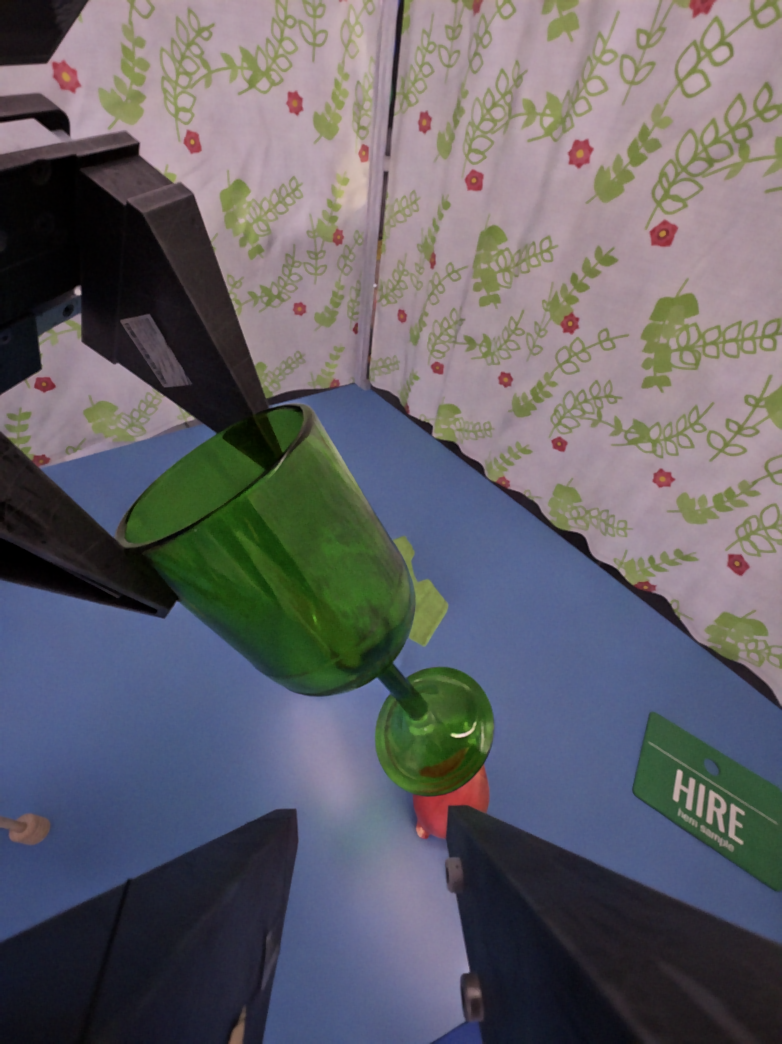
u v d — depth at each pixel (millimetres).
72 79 449
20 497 91
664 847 403
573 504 666
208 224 613
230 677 471
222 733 430
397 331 859
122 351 155
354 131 651
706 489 512
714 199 408
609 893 50
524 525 703
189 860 64
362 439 821
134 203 113
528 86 481
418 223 708
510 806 414
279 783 406
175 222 123
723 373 451
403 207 709
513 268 607
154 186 123
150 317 139
